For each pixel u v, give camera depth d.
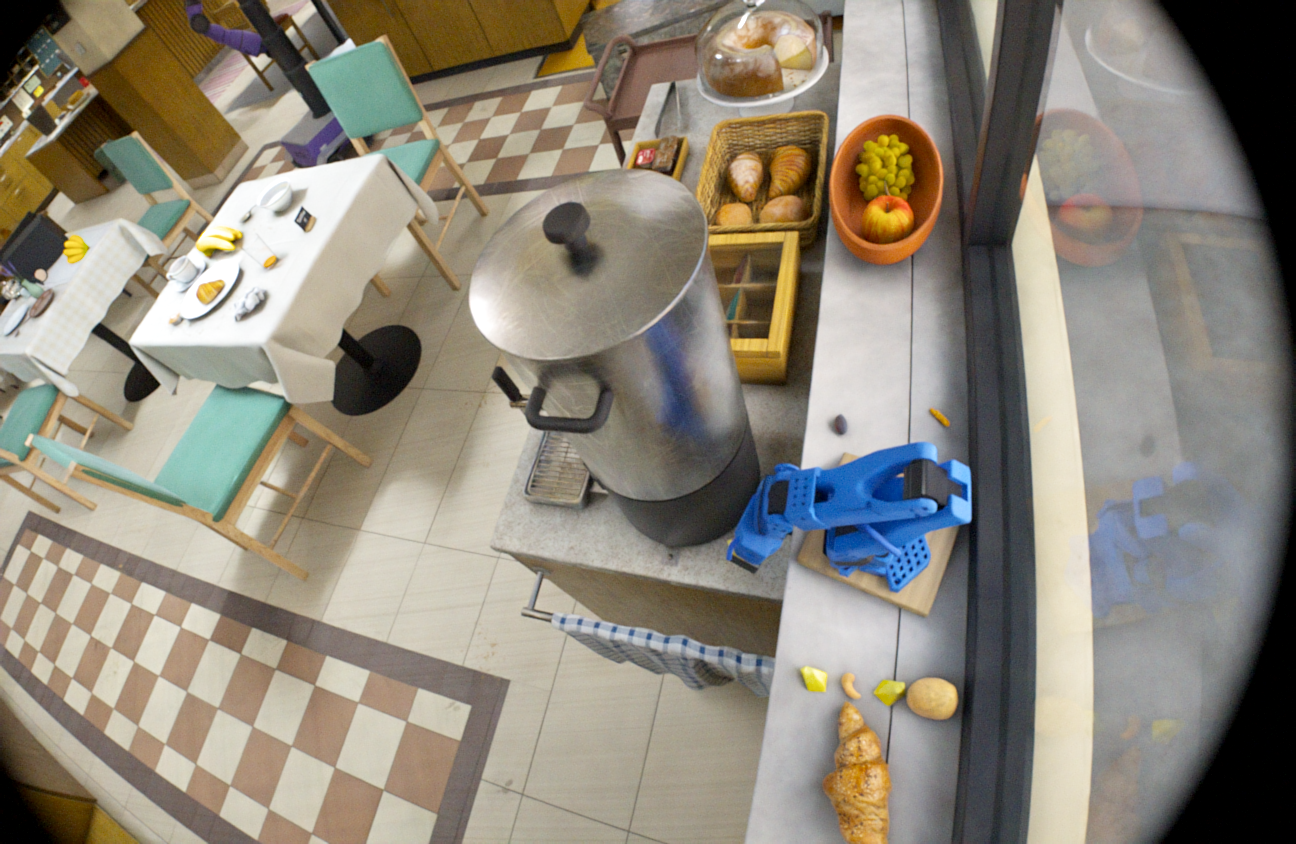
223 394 2.086
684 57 1.805
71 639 2.443
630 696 1.608
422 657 1.861
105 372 3.546
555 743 1.606
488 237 2.846
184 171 4.378
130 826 1.866
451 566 1.995
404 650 1.893
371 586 2.058
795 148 1.148
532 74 3.561
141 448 2.966
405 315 2.752
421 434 2.341
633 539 0.909
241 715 1.961
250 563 2.299
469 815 1.574
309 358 1.783
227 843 1.734
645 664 1.125
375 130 2.544
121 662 2.269
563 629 0.984
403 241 3.071
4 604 2.770
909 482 0.482
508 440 2.187
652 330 0.489
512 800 1.562
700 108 1.404
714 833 1.378
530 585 1.868
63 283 2.614
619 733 1.568
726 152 1.260
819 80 1.322
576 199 0.569
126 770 1.993
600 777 1.526
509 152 3.175
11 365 2.632
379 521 2.192
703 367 0.571
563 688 1.676
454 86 3.833
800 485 0.555
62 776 1.865
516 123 3.310
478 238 2.868
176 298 2.038
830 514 0.526
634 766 1.515
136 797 1.921
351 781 1.724
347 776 1.736
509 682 1.733
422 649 1.876
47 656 2.447
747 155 1.184
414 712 1.776
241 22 6.641
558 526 0.962
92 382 3.550
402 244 3.060
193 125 4.123
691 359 0.547
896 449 0.502
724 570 0.841
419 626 1.920
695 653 0.893
